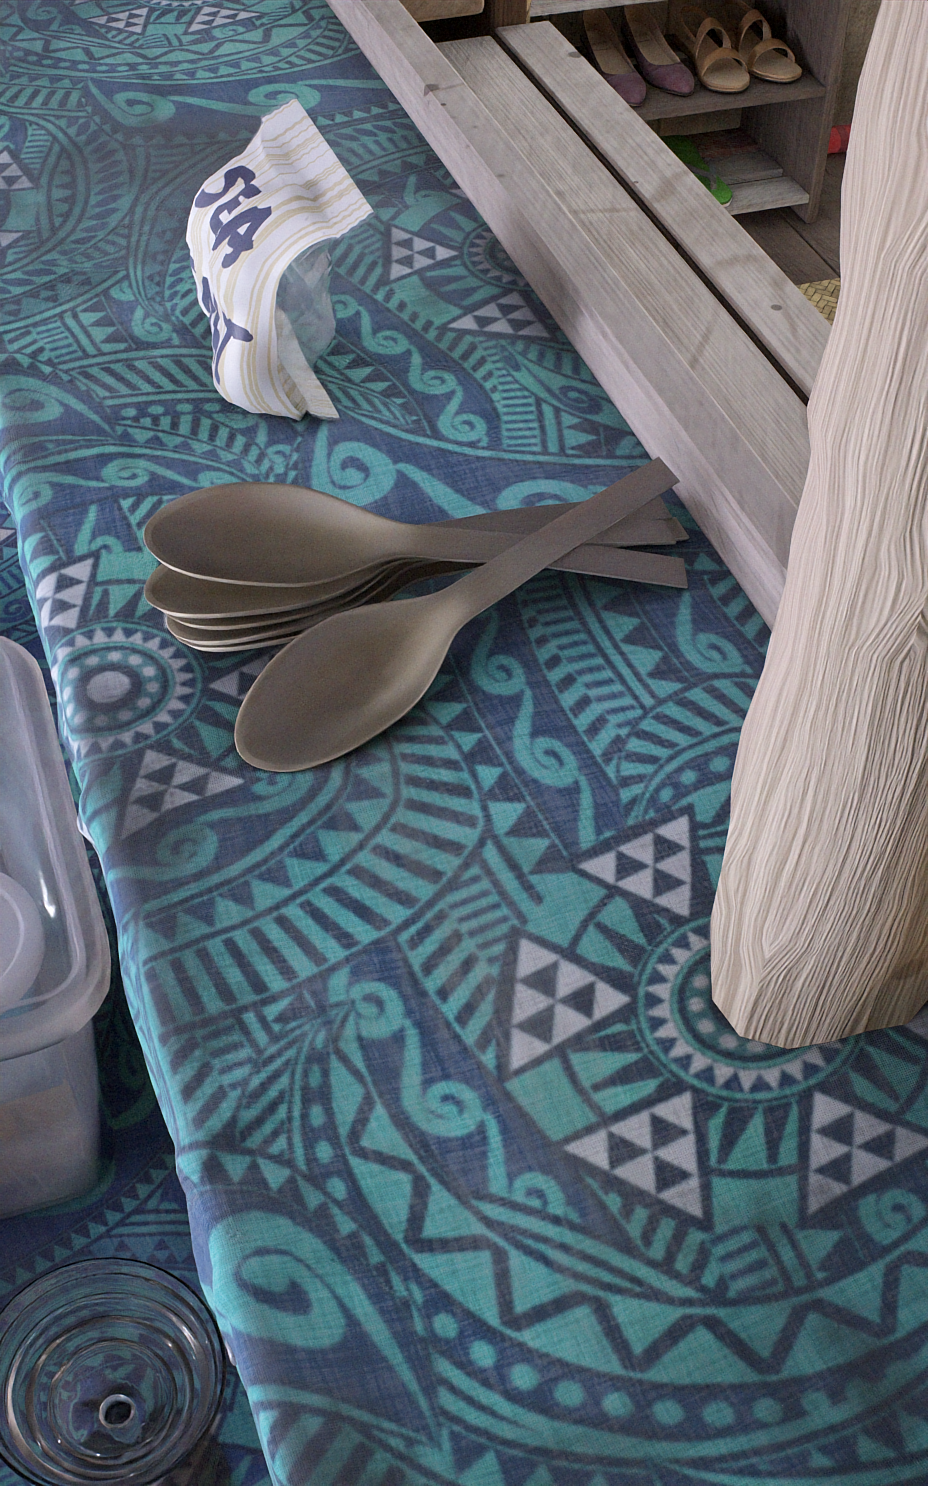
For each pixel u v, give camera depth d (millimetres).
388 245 778
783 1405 406
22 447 669
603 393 699
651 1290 427
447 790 547
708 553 629
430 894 517
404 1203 445
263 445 672
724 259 848
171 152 844
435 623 578
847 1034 481
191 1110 464
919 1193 447
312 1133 459
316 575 576
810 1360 414
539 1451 398
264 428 680
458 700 575
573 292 711
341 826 535
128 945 508
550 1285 429
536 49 1020
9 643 1102
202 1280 463
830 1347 417
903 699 370
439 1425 403
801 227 3102
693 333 807
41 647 1099
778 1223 441
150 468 662
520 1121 462
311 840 531
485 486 655
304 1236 437
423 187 819
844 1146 457
